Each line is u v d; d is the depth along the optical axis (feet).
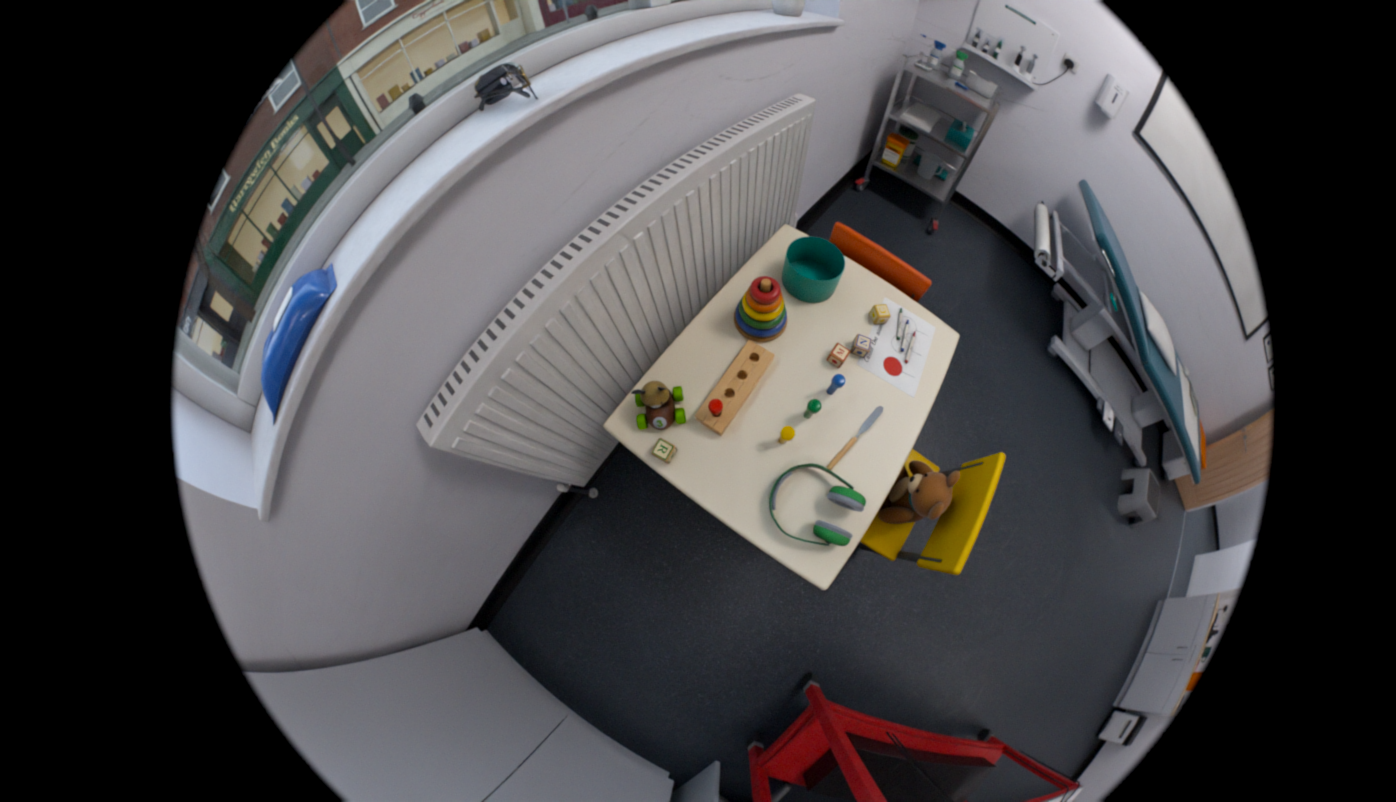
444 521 1.817
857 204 4.985
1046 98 1.960
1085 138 1.908
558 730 2.125
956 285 4.472
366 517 1.124
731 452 2.101
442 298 1.130
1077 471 3.467
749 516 1.979
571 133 1.140
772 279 2.024
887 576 3.263
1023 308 4.383
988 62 2.212
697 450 2.107
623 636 3.107
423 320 1.092
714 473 2.062
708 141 1.769
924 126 3.332
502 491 2.337
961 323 4.251
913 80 3.351
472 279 1.224
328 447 0.801
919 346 2.313
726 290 2.466
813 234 4.725
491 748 1.334
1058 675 2.340
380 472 1.163
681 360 2.295
